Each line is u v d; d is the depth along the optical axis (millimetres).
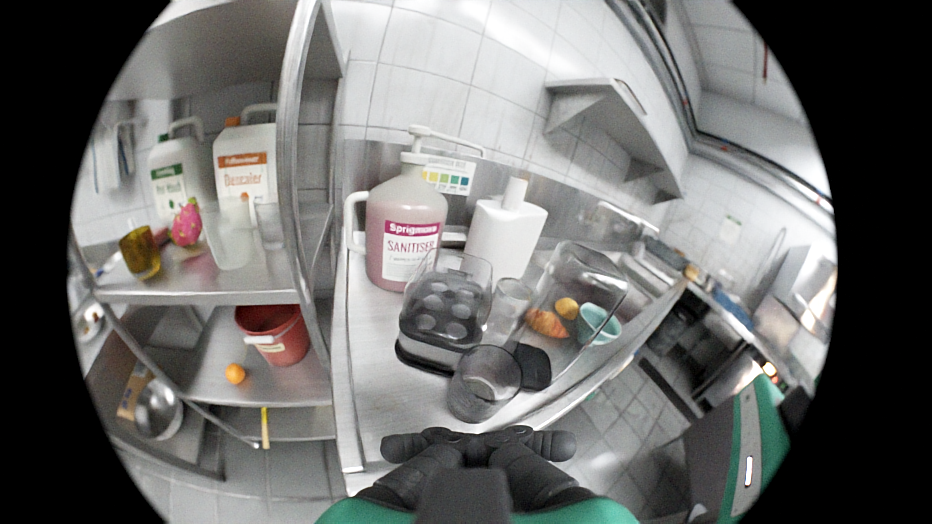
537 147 752
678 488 395
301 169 498
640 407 1029
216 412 511
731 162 884
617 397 1124
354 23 309
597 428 921
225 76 188
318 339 318
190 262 212
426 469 55
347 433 182
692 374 1290
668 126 985
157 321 279
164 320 419
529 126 686
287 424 576
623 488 544
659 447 660
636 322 532
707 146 1111
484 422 249
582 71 589
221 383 335
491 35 440
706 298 1056
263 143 283
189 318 448
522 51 496
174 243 210
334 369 248
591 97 486
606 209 1136
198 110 232
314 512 381
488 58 491
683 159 1380
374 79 436
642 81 682
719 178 1078
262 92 320
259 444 520
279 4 69
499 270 484
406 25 360
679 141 1166
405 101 507
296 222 214
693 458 372
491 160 697
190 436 260
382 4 294
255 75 244
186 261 209
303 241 364
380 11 308
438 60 458
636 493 489
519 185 387
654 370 1383
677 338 1365
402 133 562
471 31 419
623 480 587
